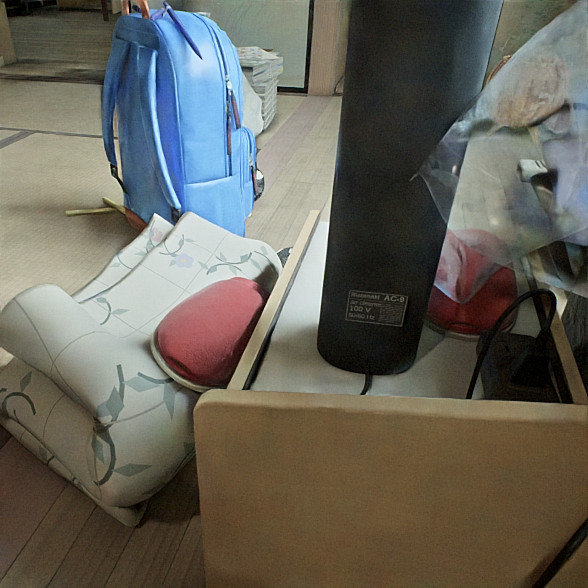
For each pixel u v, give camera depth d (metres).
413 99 0.330
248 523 0.406
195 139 0.947
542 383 0.405
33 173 1.586
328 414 0.319
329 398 0.324
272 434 0.342
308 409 0.322
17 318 0.564
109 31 4.416
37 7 6.354
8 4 5.317
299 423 0.330
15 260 1.138
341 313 0.437
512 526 0.329
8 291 1.034
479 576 0.366
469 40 0.310
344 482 0.349
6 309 0.578
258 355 0.471
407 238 0.384
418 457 0.318
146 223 1.194
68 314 0.549
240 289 0.557
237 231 1.094
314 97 2.396
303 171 1.590
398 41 0.315
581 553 0.326
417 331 0.443
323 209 1.356
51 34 4.267
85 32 4.365
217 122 0.956
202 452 0.373
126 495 0.495
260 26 2.351
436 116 0.334
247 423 0.343
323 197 1.422
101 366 0.489
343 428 0.322
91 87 2.591
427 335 0.512
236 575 0.454
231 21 2.372
